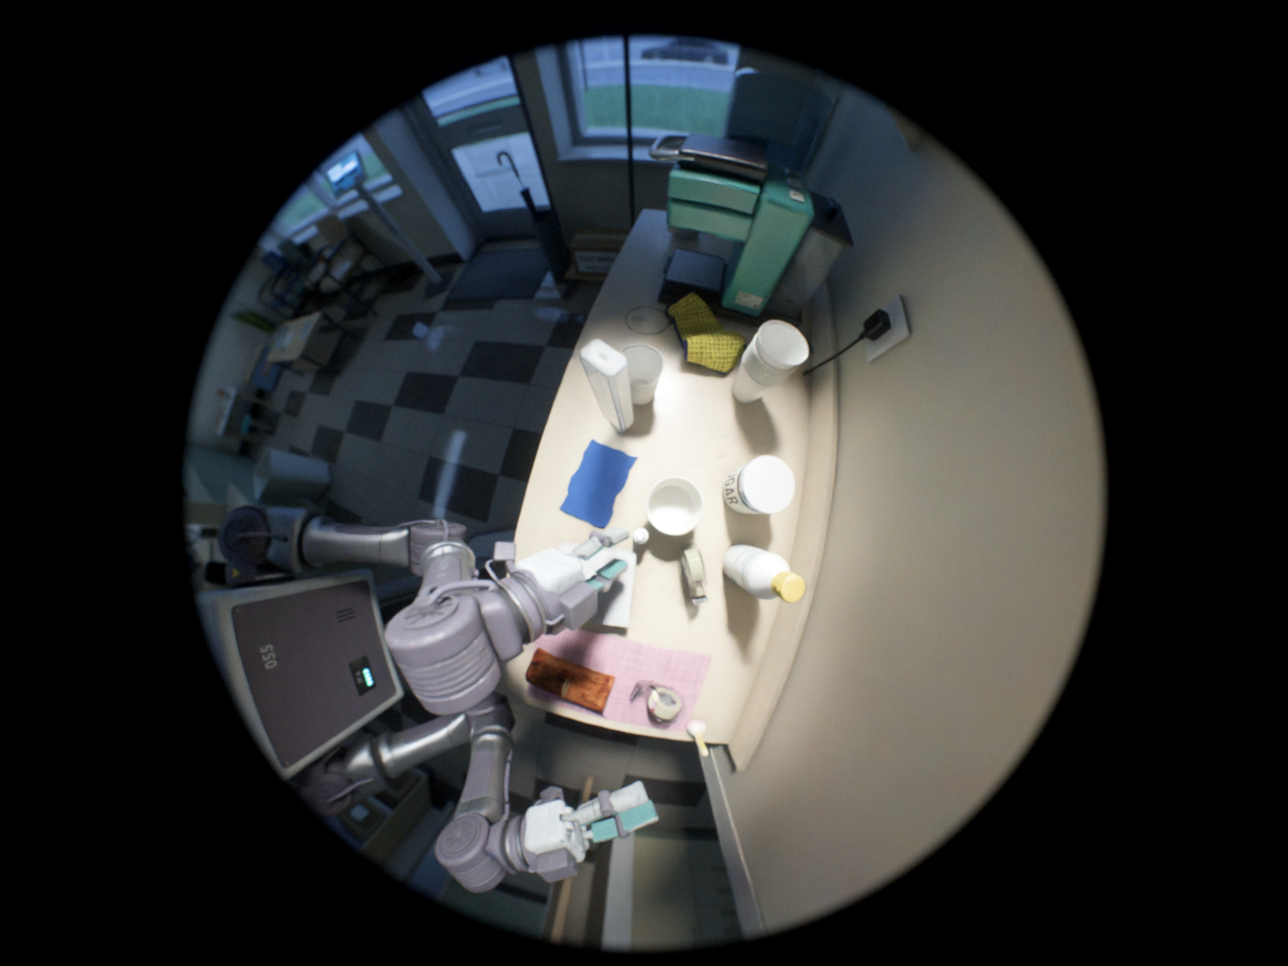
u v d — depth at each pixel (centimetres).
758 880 13.9
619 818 18.1
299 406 140.5
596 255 114.7
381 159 52.5
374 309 150.0
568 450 42.9
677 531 36.3
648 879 67.9
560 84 43.1
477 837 12.2
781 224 23.0
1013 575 9.0
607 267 123.2
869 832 9.2
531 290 146.5
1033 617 6.8
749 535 41.5
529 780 111.9
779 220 22.6
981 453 13.2
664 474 42.5
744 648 39.4
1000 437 11.4
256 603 13.3
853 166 25.4
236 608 10.6
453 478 133.0
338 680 21.0
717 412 43.7
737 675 38.9
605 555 37.7
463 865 9.1
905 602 18.5
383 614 46.0
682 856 84.5
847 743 17.5
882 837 8.0
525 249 152.4
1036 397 8.0
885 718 15.1
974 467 13.8
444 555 26.9
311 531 21.7
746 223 24.6
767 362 30.3
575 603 19.4
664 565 41.0
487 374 139.9
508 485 132.7
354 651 25.7
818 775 18.2
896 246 21.1
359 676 24.8
